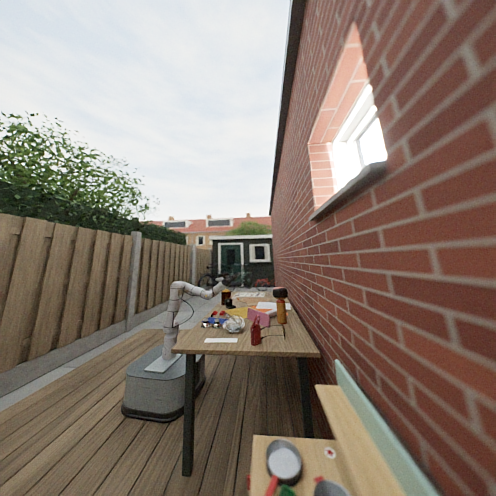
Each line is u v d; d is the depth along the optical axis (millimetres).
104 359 1734
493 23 190
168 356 1294
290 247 1677
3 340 1286
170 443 921
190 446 799
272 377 1419
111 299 2204
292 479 445
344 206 551
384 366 400
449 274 249
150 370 1169
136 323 2620
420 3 270
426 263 283
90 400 1219
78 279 1826
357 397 450
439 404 274
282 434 956
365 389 485
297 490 433
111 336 2189
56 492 733
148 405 1074
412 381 324
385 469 338
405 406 344
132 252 2625
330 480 416
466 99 218
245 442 918
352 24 462
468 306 228
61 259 1682
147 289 2944
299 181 1152
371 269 429
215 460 839
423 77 272
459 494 251
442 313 262
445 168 247
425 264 285
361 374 502
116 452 882
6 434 987
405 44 301
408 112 302
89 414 1106
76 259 1817
